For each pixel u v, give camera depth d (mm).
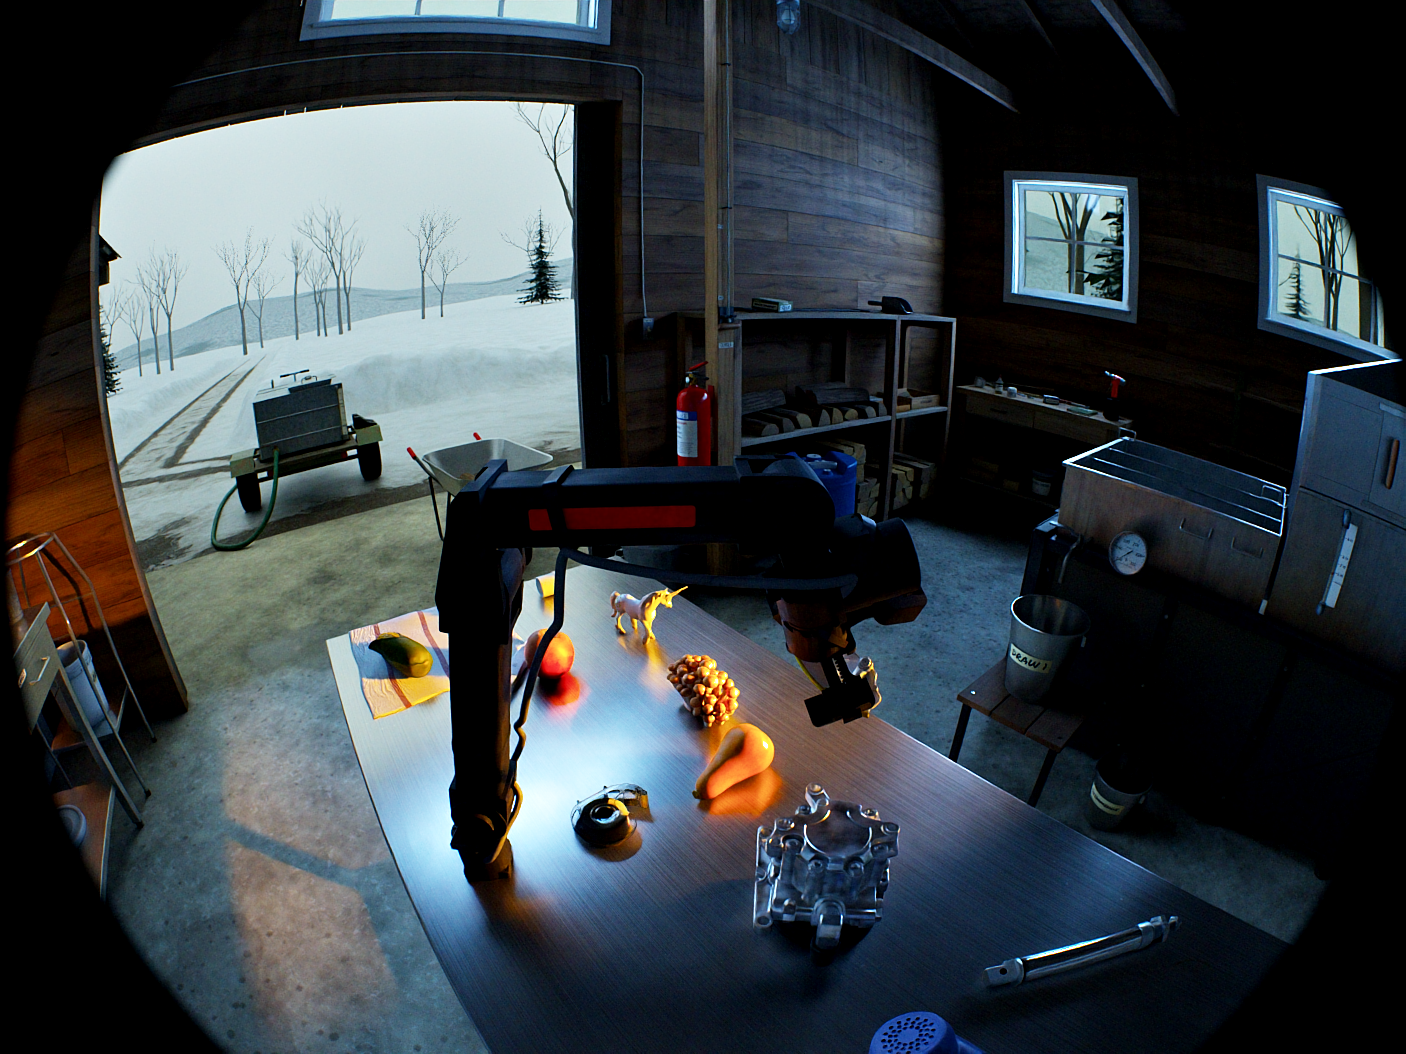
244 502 4275
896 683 2404
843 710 535
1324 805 1077
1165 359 3103
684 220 2836
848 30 2971
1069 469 1763
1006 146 3478
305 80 1539
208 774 1673
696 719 900
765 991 490
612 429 3174
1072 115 2983
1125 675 1703
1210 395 2908
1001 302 3973
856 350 3855
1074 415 3322
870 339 3907
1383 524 902
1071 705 1678
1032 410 3566
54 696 1229
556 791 754
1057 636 1572
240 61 1312
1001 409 3748
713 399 2760
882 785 760
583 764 805
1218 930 433
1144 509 1576
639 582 1313
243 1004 910
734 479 460
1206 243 2606
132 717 1780
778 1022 456
